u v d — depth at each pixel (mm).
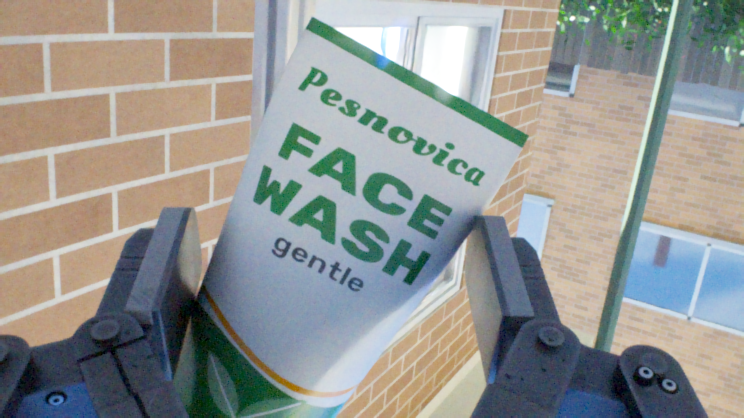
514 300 143
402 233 166
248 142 1484
